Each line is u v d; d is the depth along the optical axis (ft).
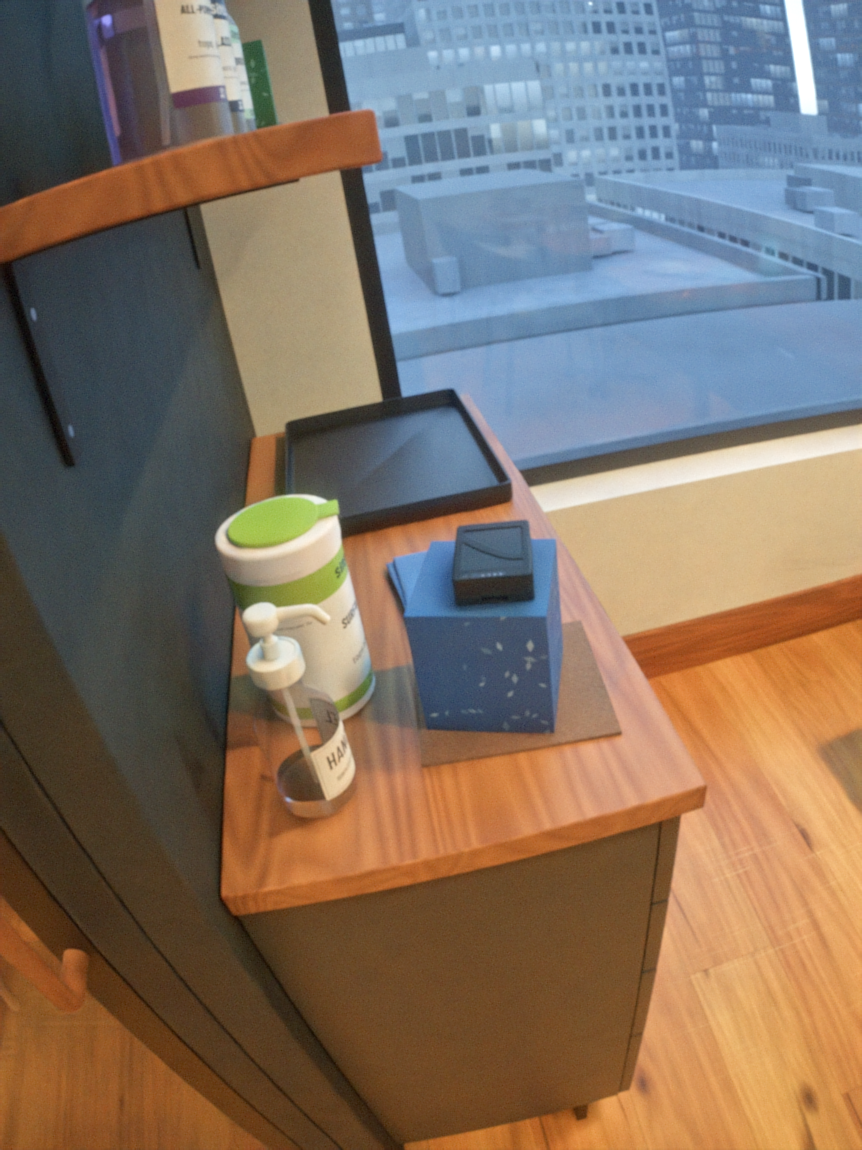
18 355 1.316
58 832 1.508
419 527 3.271
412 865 1.876
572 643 2.468
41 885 1.609
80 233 1.053
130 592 1.775
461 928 2.126
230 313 4.469
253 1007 1.990
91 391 1.738
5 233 1.022
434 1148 3.484
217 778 2.169
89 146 1.910
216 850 1.965
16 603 1.214
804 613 6.424
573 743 2.123
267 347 4.619
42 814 1.474
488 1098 3.008
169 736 1.824
